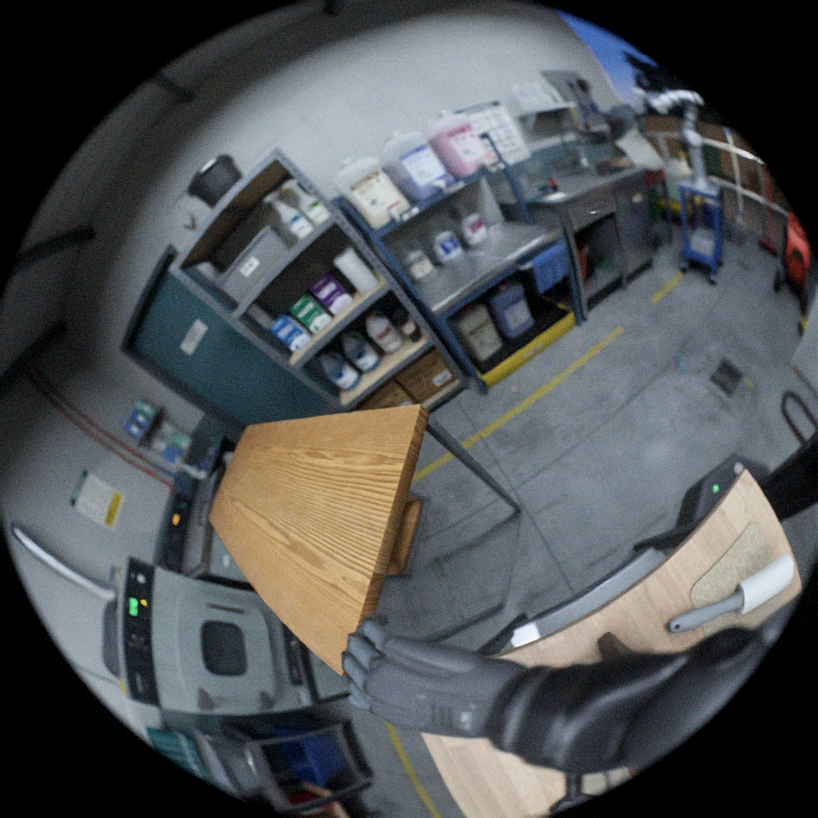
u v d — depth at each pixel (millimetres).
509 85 616
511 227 1244
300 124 679
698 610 107
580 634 210
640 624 165
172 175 545
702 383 778
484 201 1244
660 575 188
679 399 851
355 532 379
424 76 570
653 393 966
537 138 950
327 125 735
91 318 735
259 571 456
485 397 1622
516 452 1300
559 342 1501
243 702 395
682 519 566
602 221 1094
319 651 272
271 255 910
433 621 1002
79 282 507
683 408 819
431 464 1575
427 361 1559
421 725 66
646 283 1255
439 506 1381
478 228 1184
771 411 385
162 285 1025
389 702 82
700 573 144
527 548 996
